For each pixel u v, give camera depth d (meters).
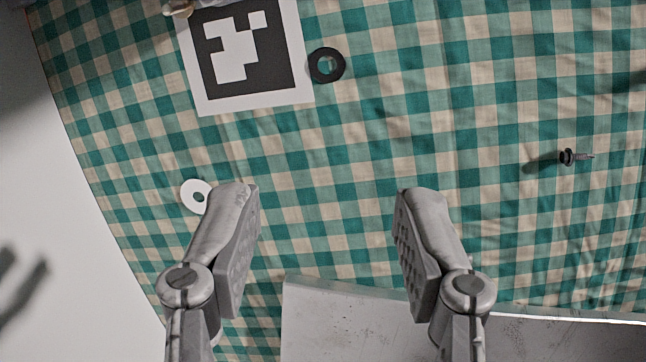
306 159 0.292
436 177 0.281
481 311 0.075
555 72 0.230
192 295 0.076
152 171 0.321
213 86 0.277
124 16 0.261
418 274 0.089
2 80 0.250
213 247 0.088
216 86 0.276
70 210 0.315
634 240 0.273
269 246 0.336
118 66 0.281
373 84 0.258
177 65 0.274
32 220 0.273
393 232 0.117
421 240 0.093
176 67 0.274
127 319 0.364
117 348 0.342
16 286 0.247
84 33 0.272
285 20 0.247
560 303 0.315
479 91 0.247
